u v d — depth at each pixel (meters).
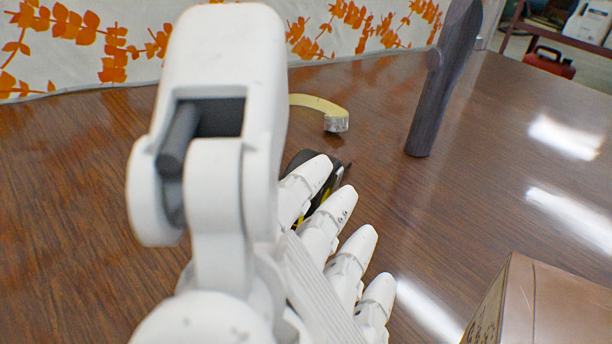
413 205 0.393
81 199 0.332
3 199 0.319
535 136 0.570
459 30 0.395
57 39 0.443
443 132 0.536
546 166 0.501
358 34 0.711
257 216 0.053
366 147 0.473
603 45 2.322
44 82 0.452
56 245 0.290
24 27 0.414
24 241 0.288
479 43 0.897
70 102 0.456
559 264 0.354
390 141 0.494
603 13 2.250
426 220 0.377
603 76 3.975
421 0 0.777
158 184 0.054
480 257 0.347
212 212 0.053
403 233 0.357
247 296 0.057
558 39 2.414
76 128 0.415
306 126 0.493
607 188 0.479
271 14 0.073
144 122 0.444
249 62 0.063
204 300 0.050
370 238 0.199
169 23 0.506
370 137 0.494
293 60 0.659
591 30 2.309
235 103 0.062
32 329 0.237
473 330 0.189
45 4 0.420
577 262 0.360
